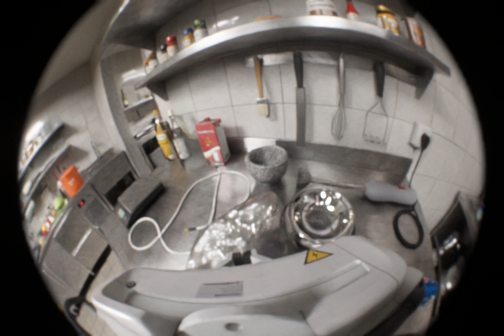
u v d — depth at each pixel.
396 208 0.280
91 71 0.659
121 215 0.396
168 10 0.218
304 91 0.369
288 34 0.232
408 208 0.261
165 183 0.554
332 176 0.443
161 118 0.717
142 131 1.953
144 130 1.884
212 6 0.253
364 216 0.300
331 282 0.054
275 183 0.448
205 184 0.508
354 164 0.455
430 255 0.118
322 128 0.449
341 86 0.307
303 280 0.061
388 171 0.396
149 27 0.276
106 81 0.748
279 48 0.329
